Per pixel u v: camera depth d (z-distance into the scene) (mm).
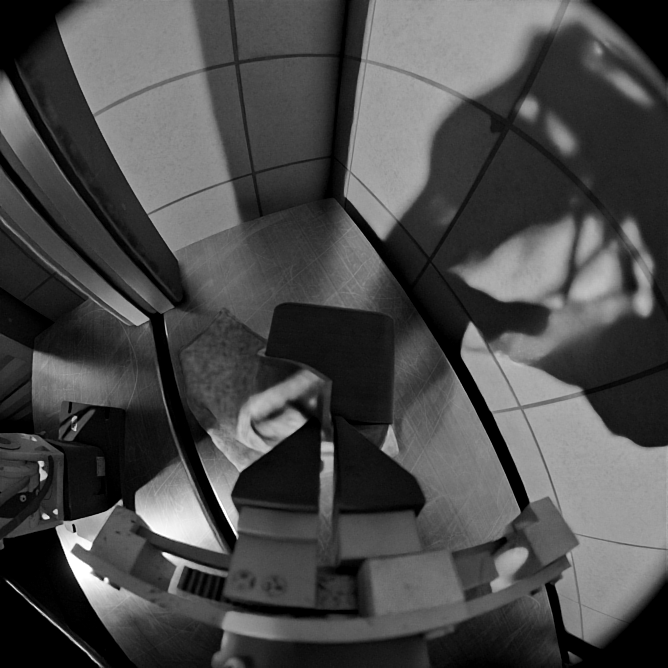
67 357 215
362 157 281
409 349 256
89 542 125
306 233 312
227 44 128
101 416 188
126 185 150
